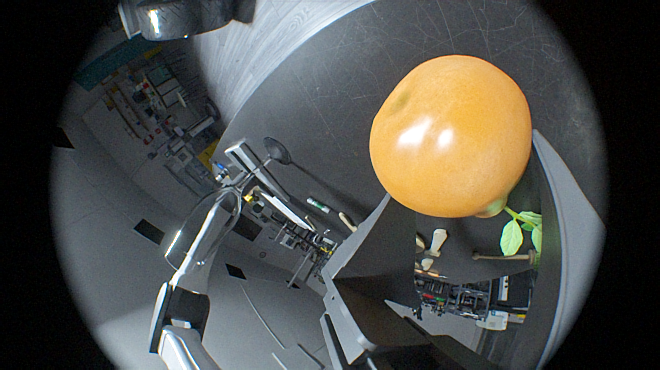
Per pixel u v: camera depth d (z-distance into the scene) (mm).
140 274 473
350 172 144
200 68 931
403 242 70
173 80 1276
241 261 3347
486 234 86
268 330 1333
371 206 177
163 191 1931
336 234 454
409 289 69
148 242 902
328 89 79
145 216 1151
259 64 713
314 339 1623
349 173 146
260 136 182
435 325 2296
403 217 71
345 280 61
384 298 65
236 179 311
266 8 327
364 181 143
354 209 213
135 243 652
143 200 1317
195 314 101
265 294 2464
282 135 153
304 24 399
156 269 747
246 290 2111
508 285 531
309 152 153
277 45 547
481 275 149
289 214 650
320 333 1915
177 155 1900
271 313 1857
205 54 719
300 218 573
